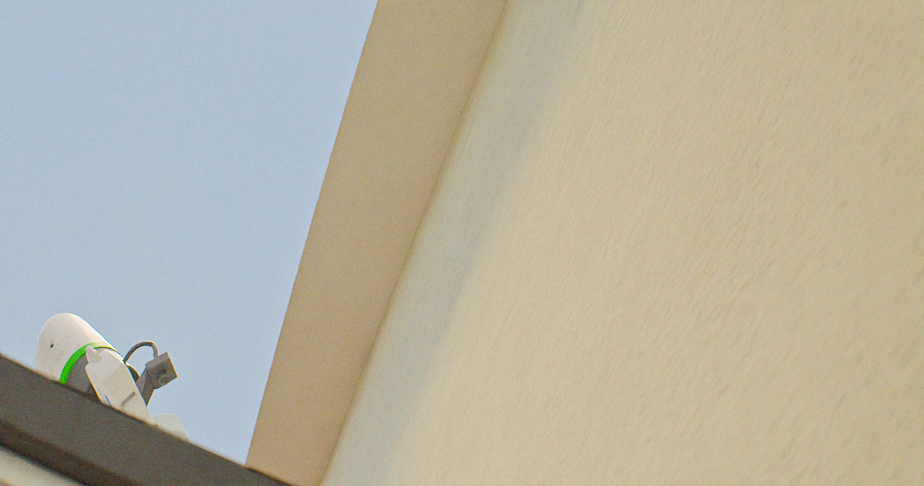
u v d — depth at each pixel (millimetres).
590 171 962
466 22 2483
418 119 2680
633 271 725
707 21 725
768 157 536
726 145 609
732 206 569
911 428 325
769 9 599
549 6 1615
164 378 907
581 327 819
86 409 225
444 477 1214
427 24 2494
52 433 213
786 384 434
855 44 461
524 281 1114
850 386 377
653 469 563
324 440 3593
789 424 419
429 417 1499
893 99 408
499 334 1160
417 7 2465
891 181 391
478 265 1495
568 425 765
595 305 798
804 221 466
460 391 1300
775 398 440
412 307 2300
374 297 3112
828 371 399
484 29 2492
